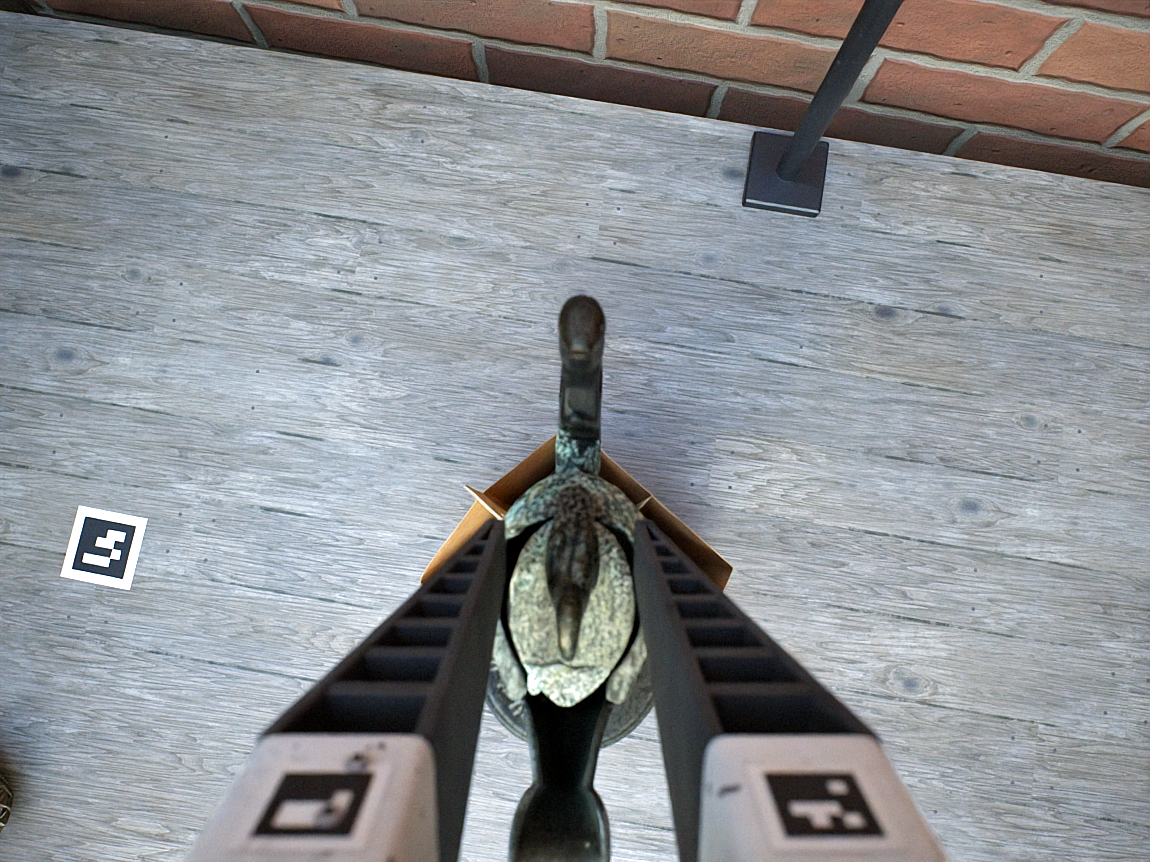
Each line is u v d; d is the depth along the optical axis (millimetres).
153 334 615
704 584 134
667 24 637
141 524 597
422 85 640
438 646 117
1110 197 626
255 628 587
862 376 608
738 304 616
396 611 121
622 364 610
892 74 645
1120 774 571
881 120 711
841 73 475
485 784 572
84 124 637
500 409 607
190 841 568
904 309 615
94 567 593
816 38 620
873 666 581
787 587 589
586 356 162
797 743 83
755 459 601
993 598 587
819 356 610
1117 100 623
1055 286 617
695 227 624
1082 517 594
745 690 96
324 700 95
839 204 626
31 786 573
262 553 594
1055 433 602
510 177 630
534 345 613
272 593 590
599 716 178
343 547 594
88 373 612
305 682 582
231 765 575
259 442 604
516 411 606
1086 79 607
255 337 615
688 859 96
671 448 602
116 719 579
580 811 178
